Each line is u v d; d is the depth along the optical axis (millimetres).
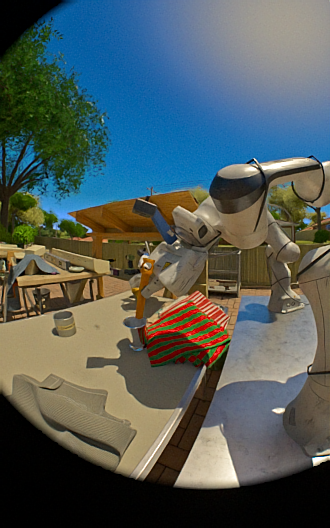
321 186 253
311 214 38018
